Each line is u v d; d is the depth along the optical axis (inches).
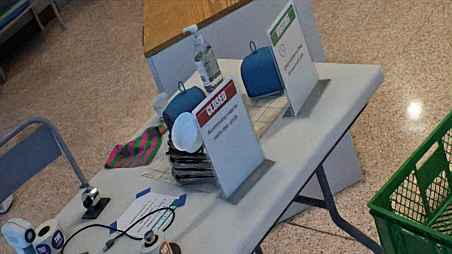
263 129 83.29
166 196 81.92
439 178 114.60
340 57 156.33
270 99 87.63
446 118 107.16
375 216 100.16
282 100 86.21
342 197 121.63
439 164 107.42
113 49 220.31
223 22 110.59
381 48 151.58
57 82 220.61
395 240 100.11
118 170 91.39
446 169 108.44
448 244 90.44
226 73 98.09
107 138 177.21
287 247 118.44
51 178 174.60
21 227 76.28
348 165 121.47
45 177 176.43
